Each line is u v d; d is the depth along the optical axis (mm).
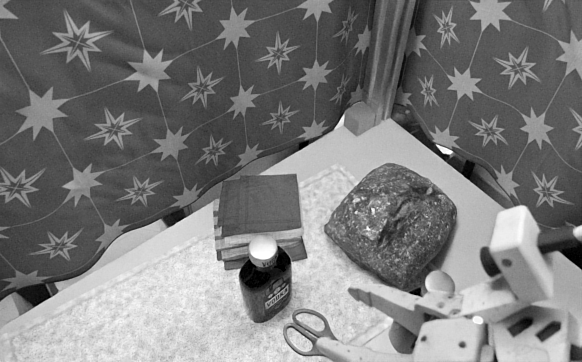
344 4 631
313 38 643
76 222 582
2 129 442
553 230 243
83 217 591
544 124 611
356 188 651
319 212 696
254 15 571
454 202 713
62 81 471
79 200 574
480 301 269
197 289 619
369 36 747
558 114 585
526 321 262
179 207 700
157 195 658
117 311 600
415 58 762
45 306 609
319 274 633
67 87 478
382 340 582
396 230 594
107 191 605
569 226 238
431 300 288
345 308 603
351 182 731
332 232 627
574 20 524
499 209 705
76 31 445
